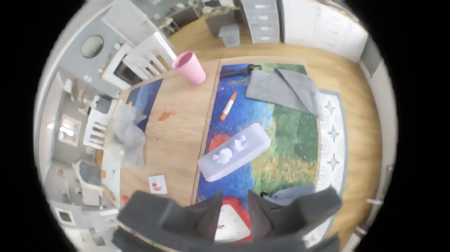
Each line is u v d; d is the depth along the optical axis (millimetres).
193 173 279
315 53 890
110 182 456
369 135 385
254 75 273
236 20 1606
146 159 360
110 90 1654
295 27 756
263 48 1202
